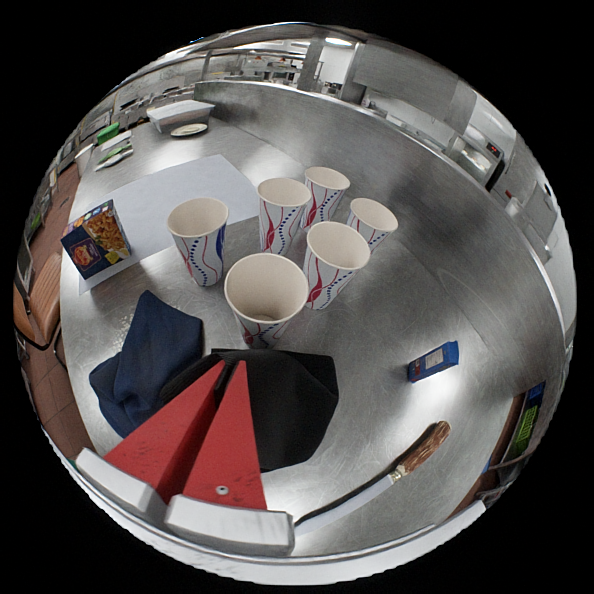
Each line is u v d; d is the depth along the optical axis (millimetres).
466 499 733
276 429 215
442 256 460
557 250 933
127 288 339
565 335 179
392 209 514
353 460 272
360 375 344
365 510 226
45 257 1066
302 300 250
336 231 326
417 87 276
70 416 651
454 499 222
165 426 58
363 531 201
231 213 478
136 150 636
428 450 263
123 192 474
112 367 247
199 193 502
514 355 354
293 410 265
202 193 504
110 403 230
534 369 290
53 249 1135
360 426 301
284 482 243
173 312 335
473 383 370
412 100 322
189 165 576
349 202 591
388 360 366
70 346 253
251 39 444
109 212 268
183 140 694
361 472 263
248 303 321
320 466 262
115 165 563
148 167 556
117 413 227
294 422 260
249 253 427
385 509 226
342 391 326
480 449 287
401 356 375
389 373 354
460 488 237
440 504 221
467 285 431
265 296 322
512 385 369
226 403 79
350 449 281
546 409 539
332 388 316
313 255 283
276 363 221
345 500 235
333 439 286
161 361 274
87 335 276
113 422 220
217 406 95
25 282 708
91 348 268
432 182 387
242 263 252
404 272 487
